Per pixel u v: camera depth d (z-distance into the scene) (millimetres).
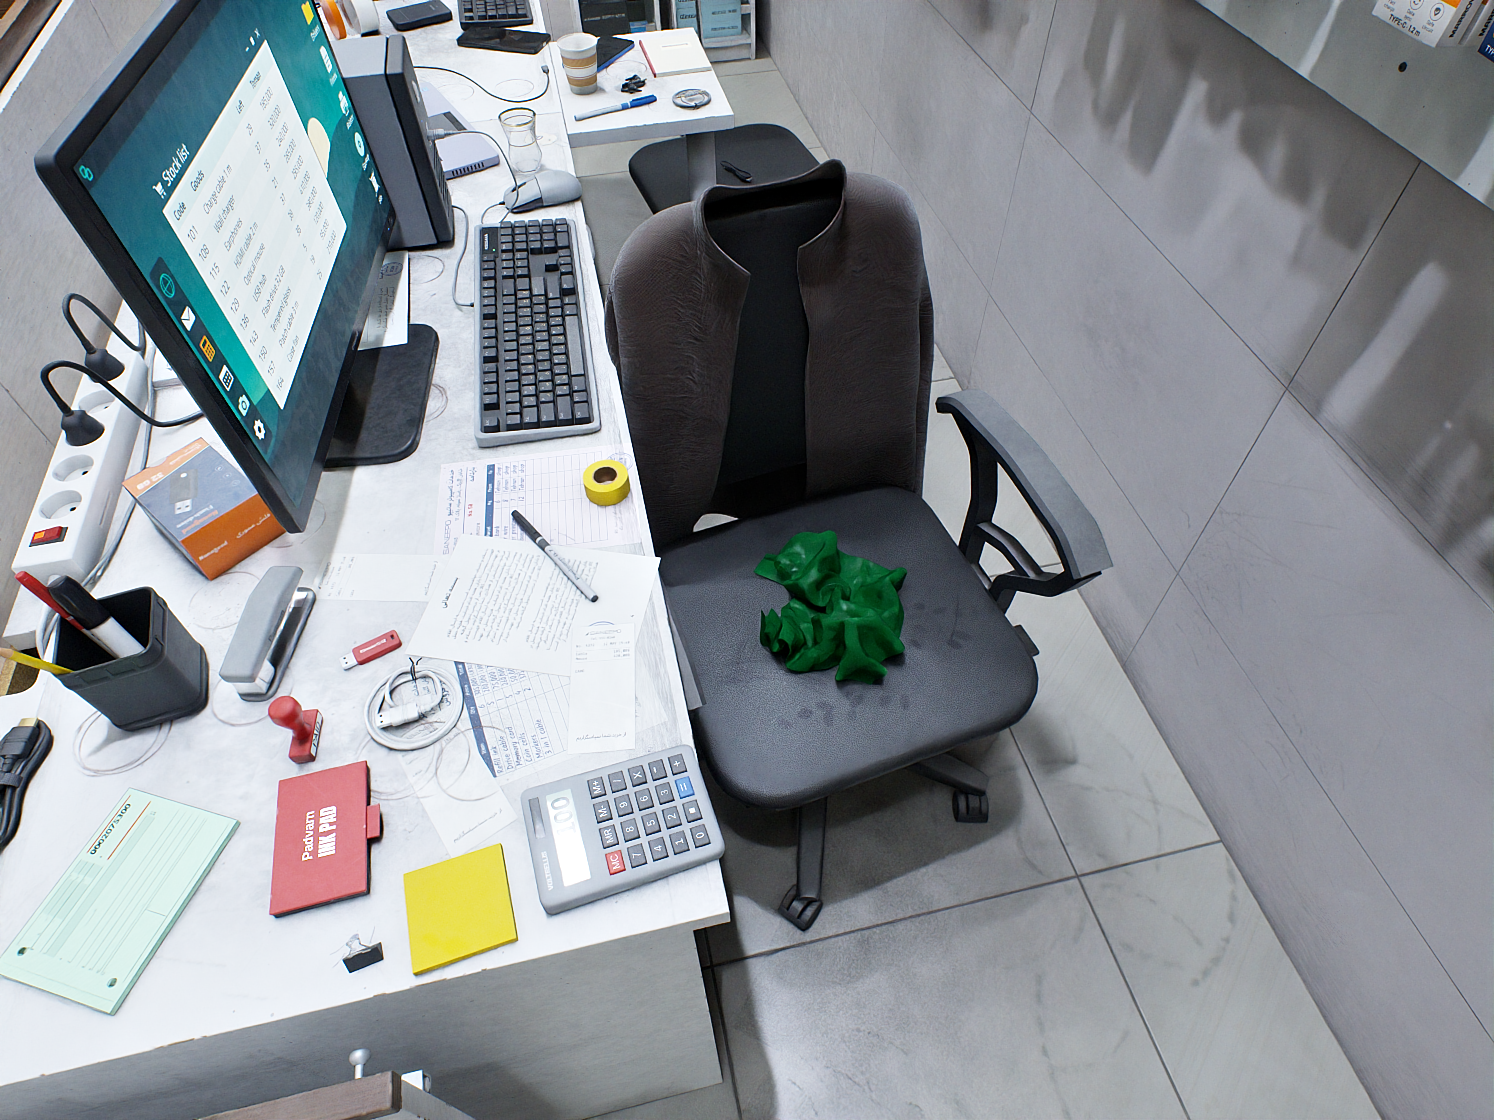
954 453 2046
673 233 995
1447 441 946
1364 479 1060
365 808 723
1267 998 1321
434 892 685
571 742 771
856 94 2538
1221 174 1198
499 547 909
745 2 3307
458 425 1026
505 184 1364
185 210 692
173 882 694
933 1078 1262
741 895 1425
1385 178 962
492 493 958
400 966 659
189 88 715
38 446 979
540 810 713
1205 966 1350
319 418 890
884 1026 1304
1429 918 1083
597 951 682
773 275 1070
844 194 1008
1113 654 1701
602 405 1045
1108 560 1081
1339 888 1224
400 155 1145
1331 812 1213
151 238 645
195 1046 642
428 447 1004
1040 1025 1303
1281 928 1361
